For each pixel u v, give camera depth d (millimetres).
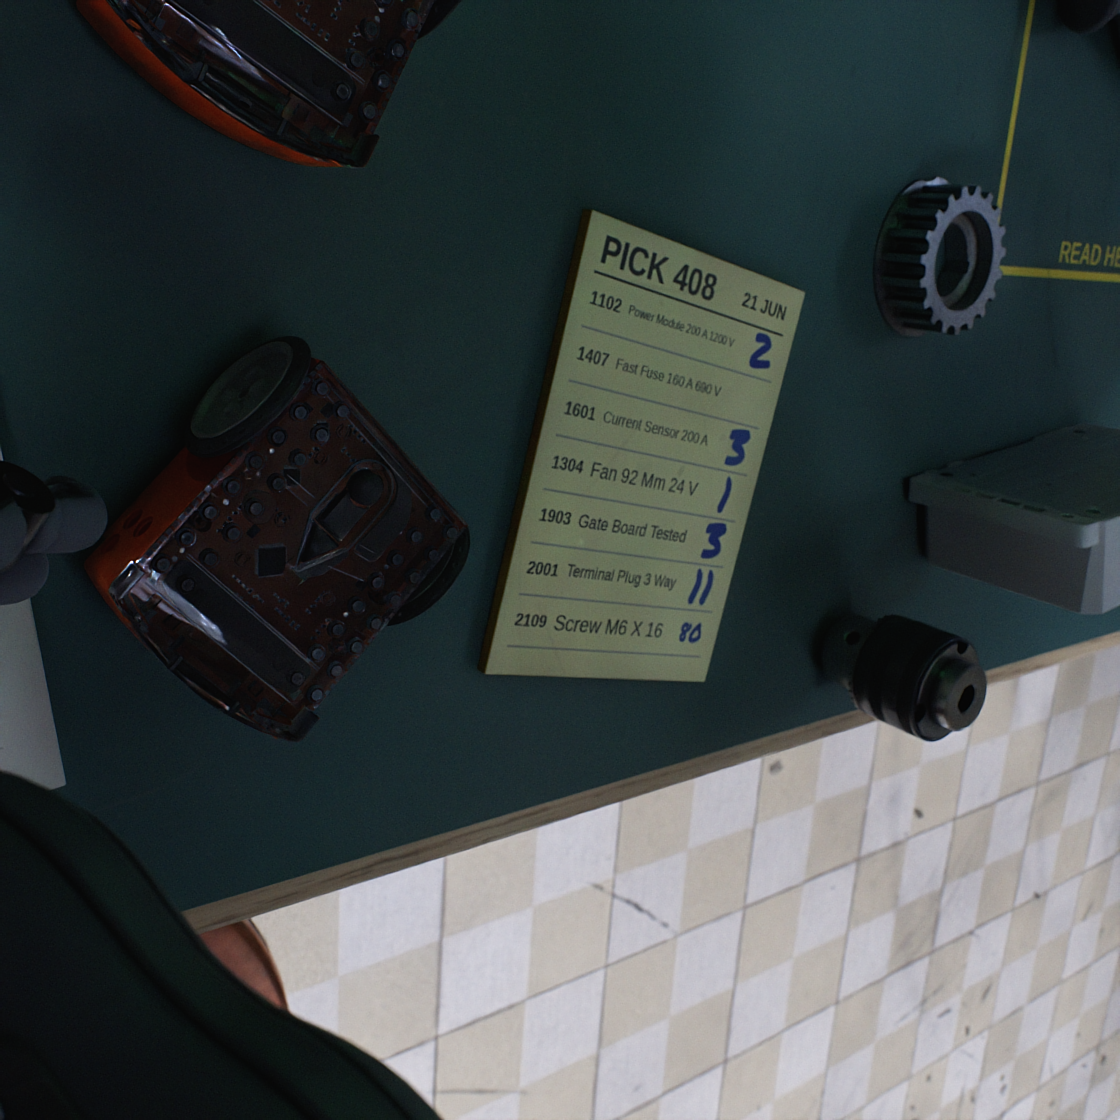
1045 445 534
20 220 262
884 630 459
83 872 112
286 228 300
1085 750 2603
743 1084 2087
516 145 336
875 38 416
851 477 471
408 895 1492
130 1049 103
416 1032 1561
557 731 405
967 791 2320
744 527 431
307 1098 104
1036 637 598
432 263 329
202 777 325
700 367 396
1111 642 659
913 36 427
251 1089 103
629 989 1818
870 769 2083
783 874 1998
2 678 273
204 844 331
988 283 461
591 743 417
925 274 435
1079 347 553
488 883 1574
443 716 372
